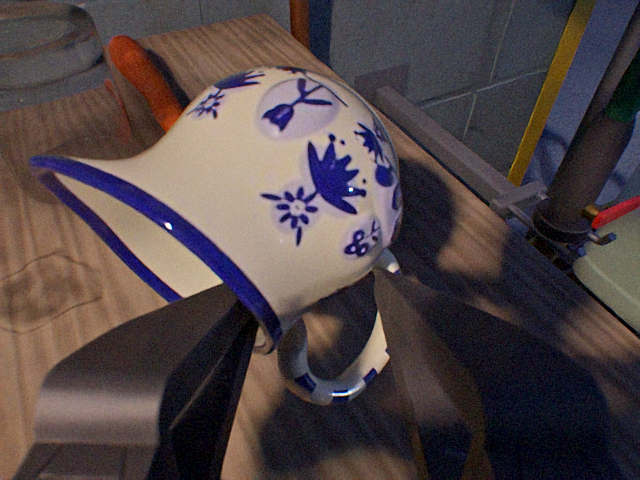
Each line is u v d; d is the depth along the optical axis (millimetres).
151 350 81
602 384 206
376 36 593
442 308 104
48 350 217
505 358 78
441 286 243
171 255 163
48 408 70
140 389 70
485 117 815
